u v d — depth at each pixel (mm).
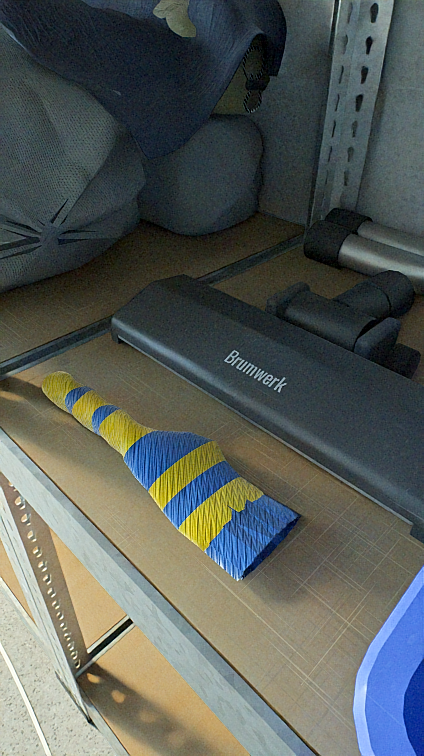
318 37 531
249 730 210
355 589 236
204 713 603
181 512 256
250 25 432
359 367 316
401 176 532
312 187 553
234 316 362
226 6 440
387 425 277
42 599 471
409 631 176
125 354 389
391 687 167
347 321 347
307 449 288
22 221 385
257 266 518
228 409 338
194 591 234
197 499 261
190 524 251
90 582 737
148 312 382
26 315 435
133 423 294
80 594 722
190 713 603
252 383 317
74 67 411
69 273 502
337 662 210
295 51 556
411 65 480
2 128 376
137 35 439
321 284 487
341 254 495
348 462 271
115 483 286
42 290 472
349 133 528
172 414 333
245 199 560
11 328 418
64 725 648
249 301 459
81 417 311
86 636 674
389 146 528
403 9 465
